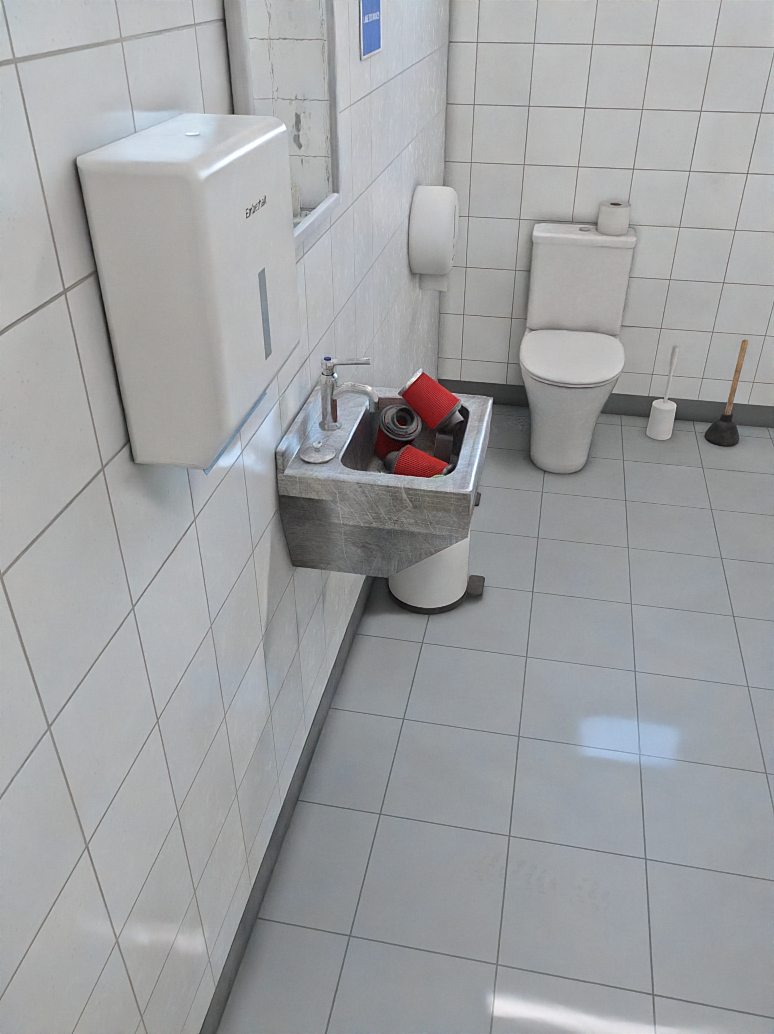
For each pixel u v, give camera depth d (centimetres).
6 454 77.2
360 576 249.5
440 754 213.3
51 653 88.3
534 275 324.9
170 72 100.1
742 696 229.7
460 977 167.1
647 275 334.0
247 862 166.9
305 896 181.4
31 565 83.0
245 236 93.3
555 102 307.4
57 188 80.5
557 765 210.4
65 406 85.9
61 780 93.1
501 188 327.0
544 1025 159.7
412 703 227.7
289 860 188.6
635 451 341.3
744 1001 163.3
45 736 88.9
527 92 307.4
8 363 76.0
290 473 157.2
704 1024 159.8
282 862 188.2
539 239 316.4
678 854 189.7
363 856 189.4
